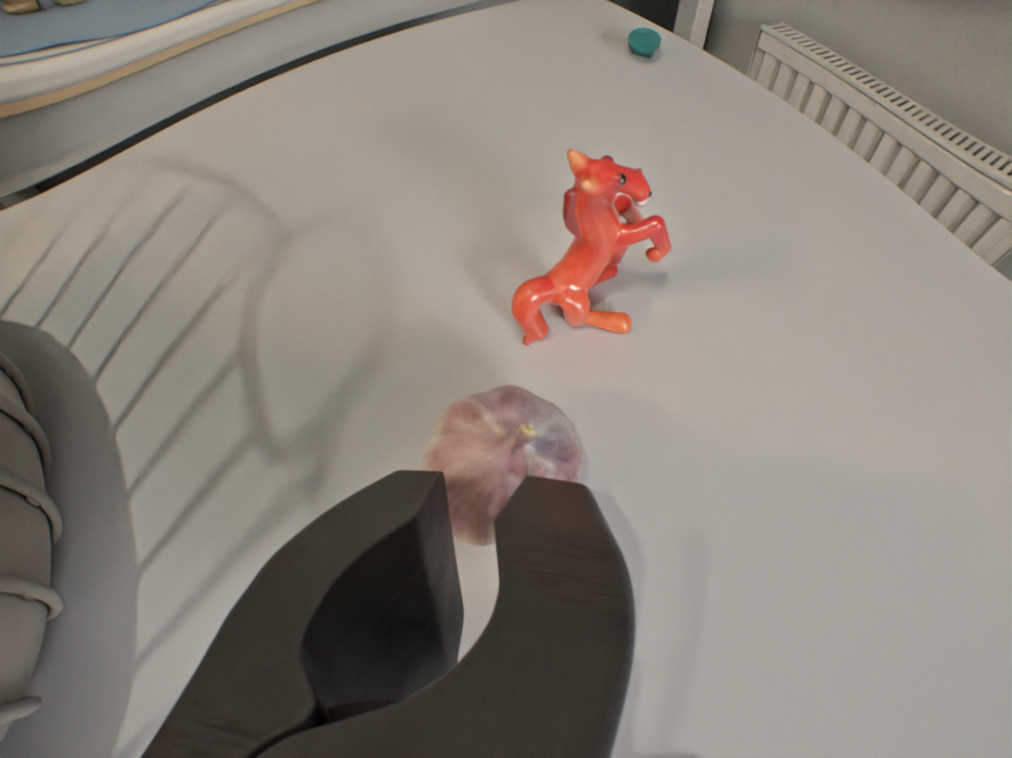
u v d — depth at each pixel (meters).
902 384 0.245
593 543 0.108
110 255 0.280
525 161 0.317
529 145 0.325
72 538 0.194
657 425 0.231
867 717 0.166
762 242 0.290
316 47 0.515
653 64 0.393
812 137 0.355
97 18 0.389
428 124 0.336
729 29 0.839
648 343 0.252
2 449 0.151
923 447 0.226
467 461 0.179
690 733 0.168
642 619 0.191
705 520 0.210
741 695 0.174
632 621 0.087
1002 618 0.183
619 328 0.248
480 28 0.418
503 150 0.322
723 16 0.830
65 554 0.190
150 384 0.235
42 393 0.230
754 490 0.217
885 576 0.195
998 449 0.226
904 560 0.198
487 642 0.083
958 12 0.551
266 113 0.350
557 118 0.342
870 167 0.344
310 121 0.341
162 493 0.208
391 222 0.289
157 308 0.259
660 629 0.189
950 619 0.183
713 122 0.352
